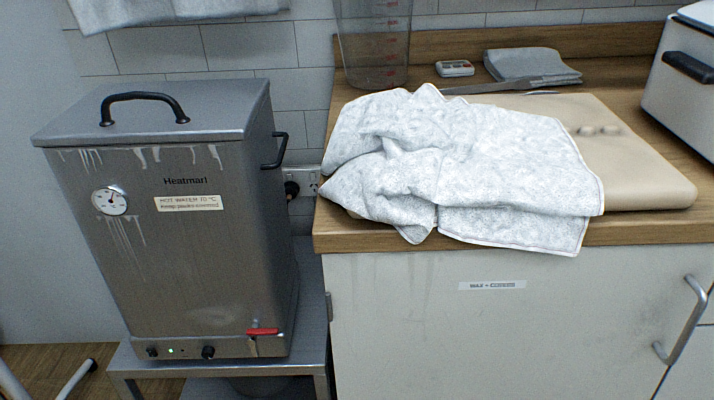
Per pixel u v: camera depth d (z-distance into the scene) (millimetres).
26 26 978
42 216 1258
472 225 511
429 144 543
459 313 616
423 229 502
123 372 922
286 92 1052
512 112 593
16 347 1545
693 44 616
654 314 616
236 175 671
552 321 625
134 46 995
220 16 856
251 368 914
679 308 610
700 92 605
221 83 785
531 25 969
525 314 617
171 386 1398
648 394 717
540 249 511
